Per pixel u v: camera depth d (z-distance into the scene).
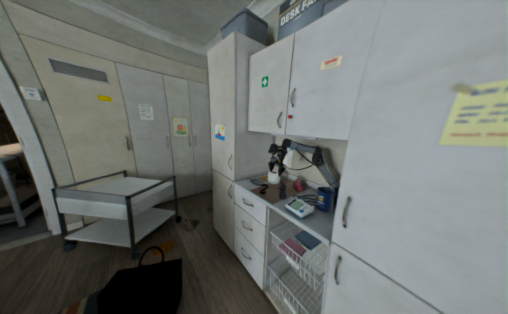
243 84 1.324
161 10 1.863
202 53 2.635
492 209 0.464
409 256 0.585
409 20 0.527
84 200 1.665
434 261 0.547
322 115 0.883
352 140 0.657
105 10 1.968
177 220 2.225
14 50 1.739
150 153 2.457
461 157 0.479
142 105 2.289
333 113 0.837
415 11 0.519
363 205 0.658
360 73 0.736
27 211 2.336
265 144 1.635
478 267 0.497
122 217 1.614
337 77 0.807
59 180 2.010
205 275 1.521
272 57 1.117
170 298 1.198
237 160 1.445
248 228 1.371
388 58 0.560
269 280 1.337
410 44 0.526
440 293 0.554
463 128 0.471
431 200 0.526
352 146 0.659
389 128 0.570
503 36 0.436
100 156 2.147
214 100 1.586
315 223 0.907
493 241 0.473
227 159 1.525
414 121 0.528
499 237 0.467
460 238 0.504
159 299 1.182
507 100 0.434
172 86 2.465
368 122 0.611
